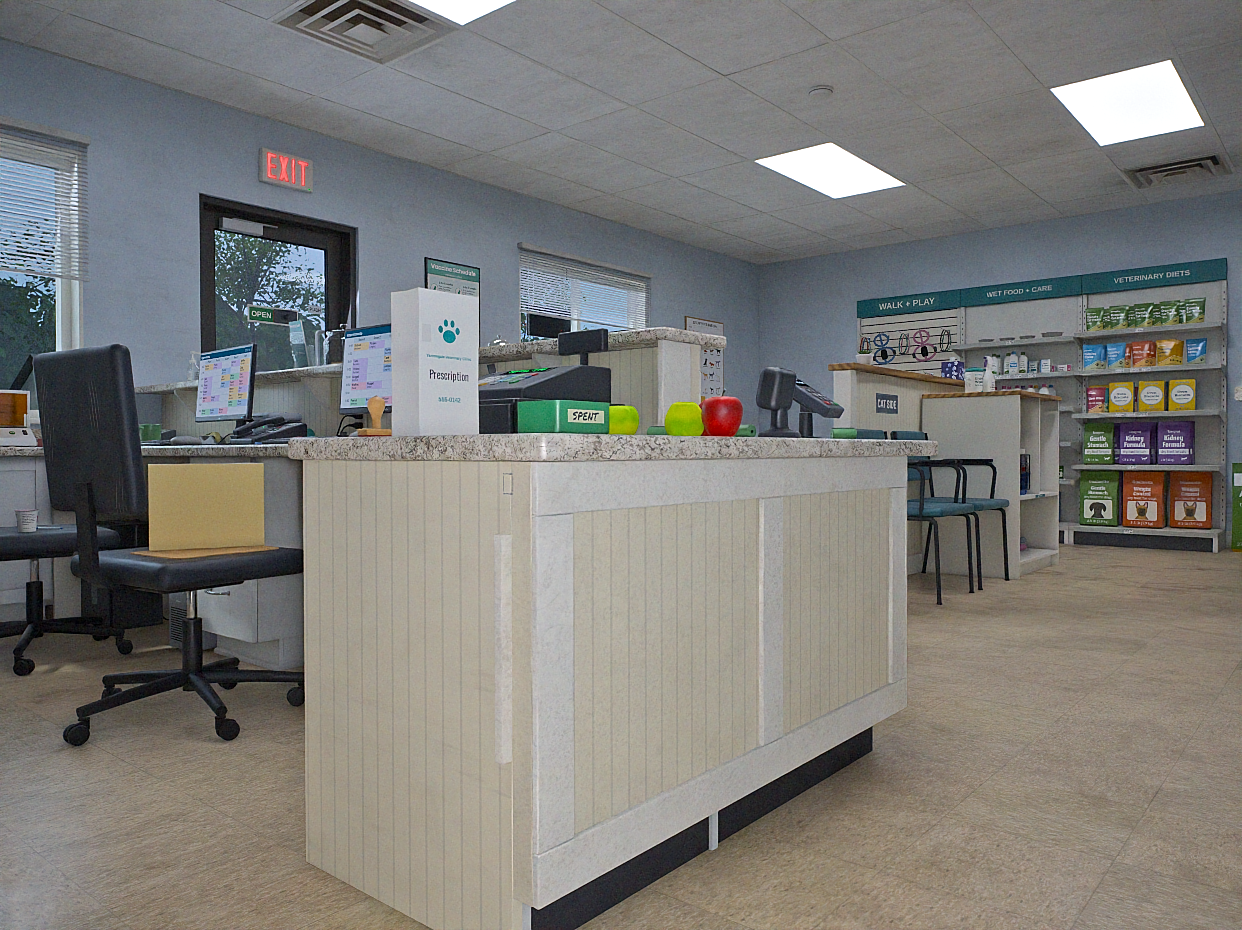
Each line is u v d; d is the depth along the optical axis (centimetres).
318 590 157.8
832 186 655.6
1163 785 197.1
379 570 146.1
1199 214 684.7
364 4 431.1
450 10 392.6
